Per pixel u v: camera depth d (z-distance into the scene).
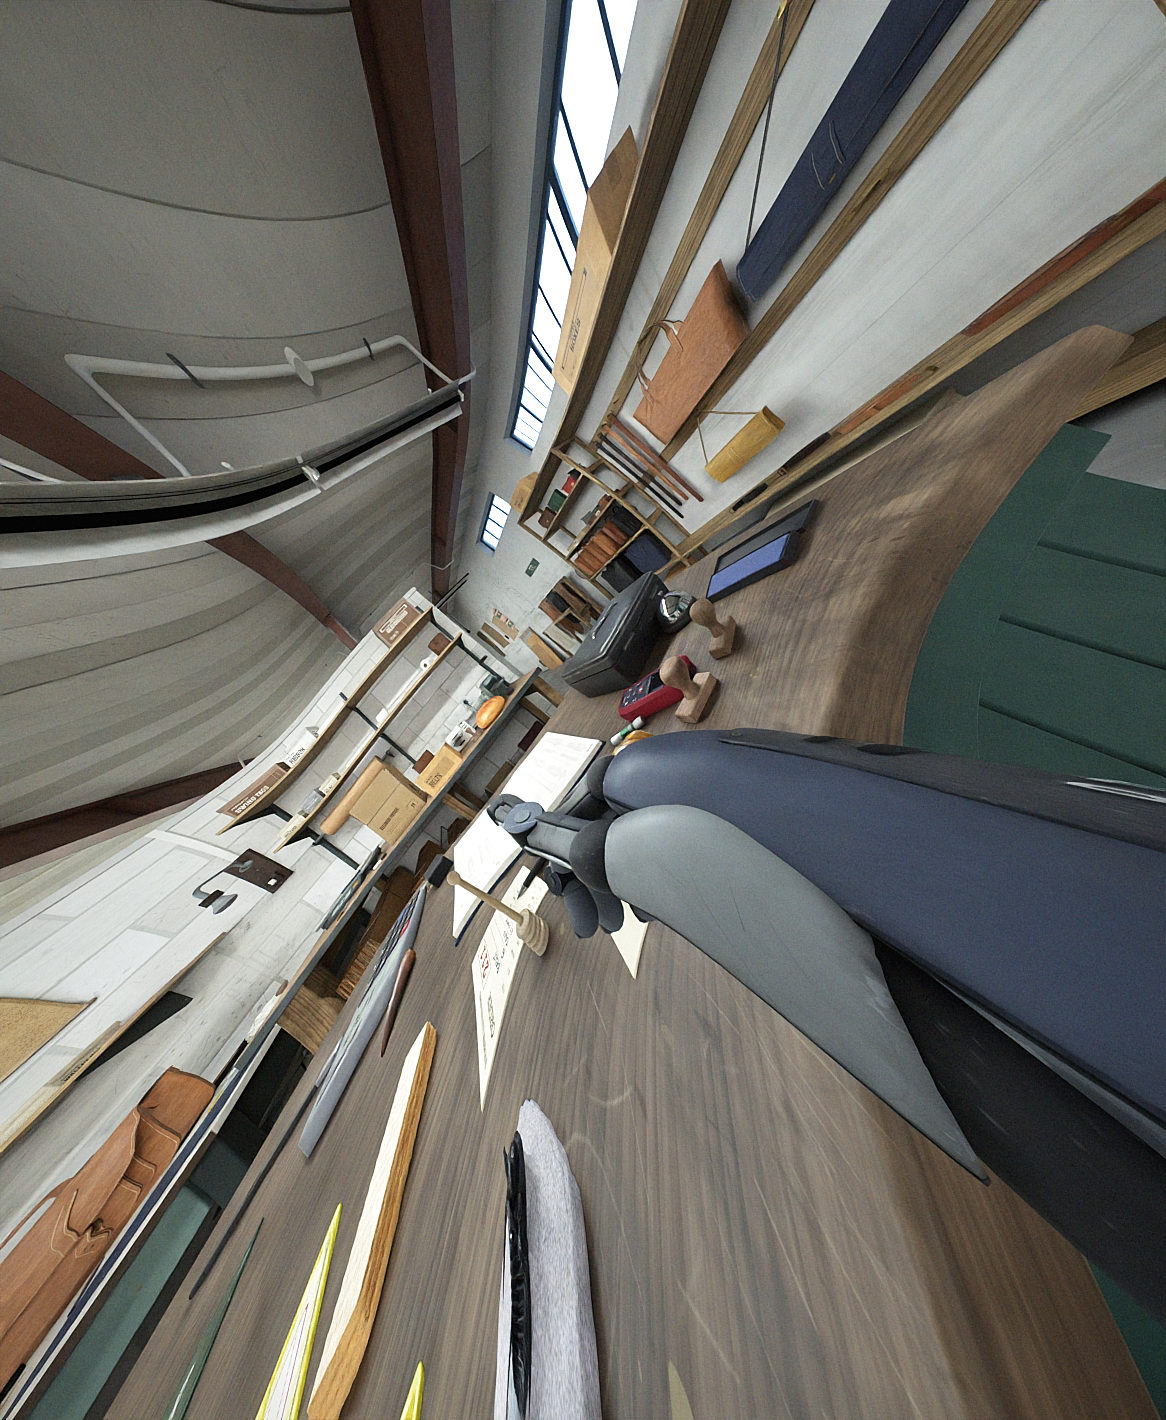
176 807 2.562
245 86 1.196
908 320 1.386
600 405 1.904
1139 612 0.279
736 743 0.062
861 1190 0.111
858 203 1.320
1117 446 1.156
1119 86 1.226
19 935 1.733
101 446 1.024
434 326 1.642
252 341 1.283
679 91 1.279
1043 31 1.221
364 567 2.895
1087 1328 0.111
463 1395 0.171
